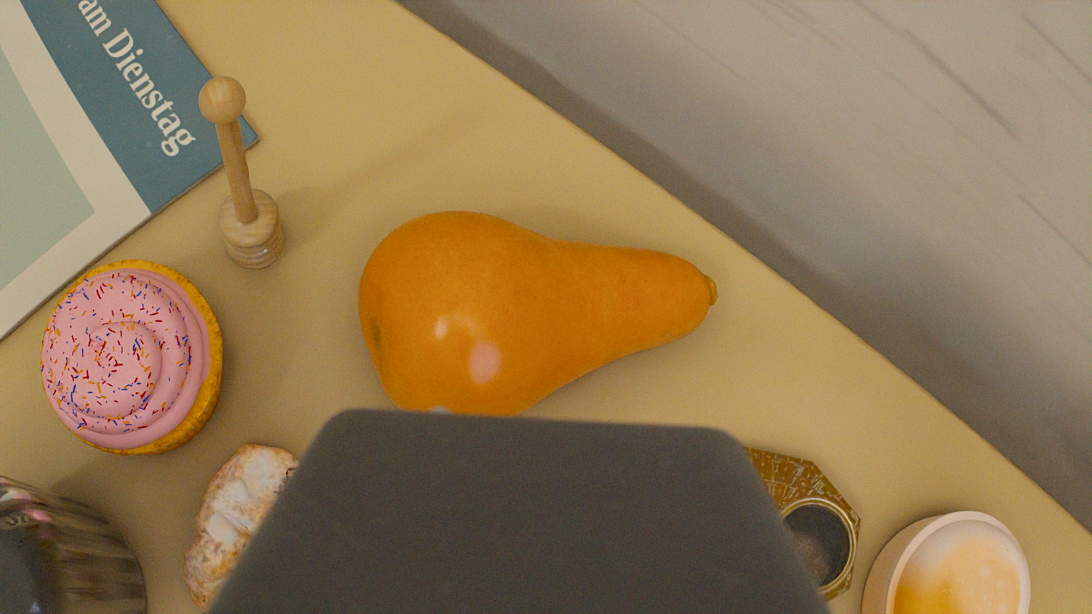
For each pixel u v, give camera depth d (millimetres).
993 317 368
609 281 304
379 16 363
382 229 341
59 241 313
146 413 264
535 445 66
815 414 352
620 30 371
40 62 329
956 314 384
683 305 320
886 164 339
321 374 324
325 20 359
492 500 57
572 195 357
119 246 321
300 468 60
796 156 369
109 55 335
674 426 72
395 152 349
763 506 58
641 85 394
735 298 358
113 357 258
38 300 307
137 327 263
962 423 364
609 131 438
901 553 324
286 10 357
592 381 340
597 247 314
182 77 338
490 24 422
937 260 364
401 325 273
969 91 282
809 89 333
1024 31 246
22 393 301
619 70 394
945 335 402
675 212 363
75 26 335
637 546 52
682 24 346
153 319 269
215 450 310
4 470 292
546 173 358
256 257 317
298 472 60
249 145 337
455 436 67
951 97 290
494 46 436
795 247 423
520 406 289
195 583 282
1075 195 284
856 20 290
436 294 270
